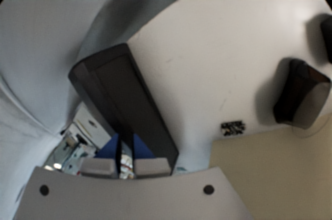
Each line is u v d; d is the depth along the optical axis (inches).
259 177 4.32
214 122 7.58
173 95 7.43
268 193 3.23
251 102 5.39
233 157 6.56
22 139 5.13
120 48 5.12
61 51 2.57
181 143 10.91
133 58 6.04
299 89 2.49
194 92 6.67
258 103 5.19
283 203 2.10
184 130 9.40
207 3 3.06
